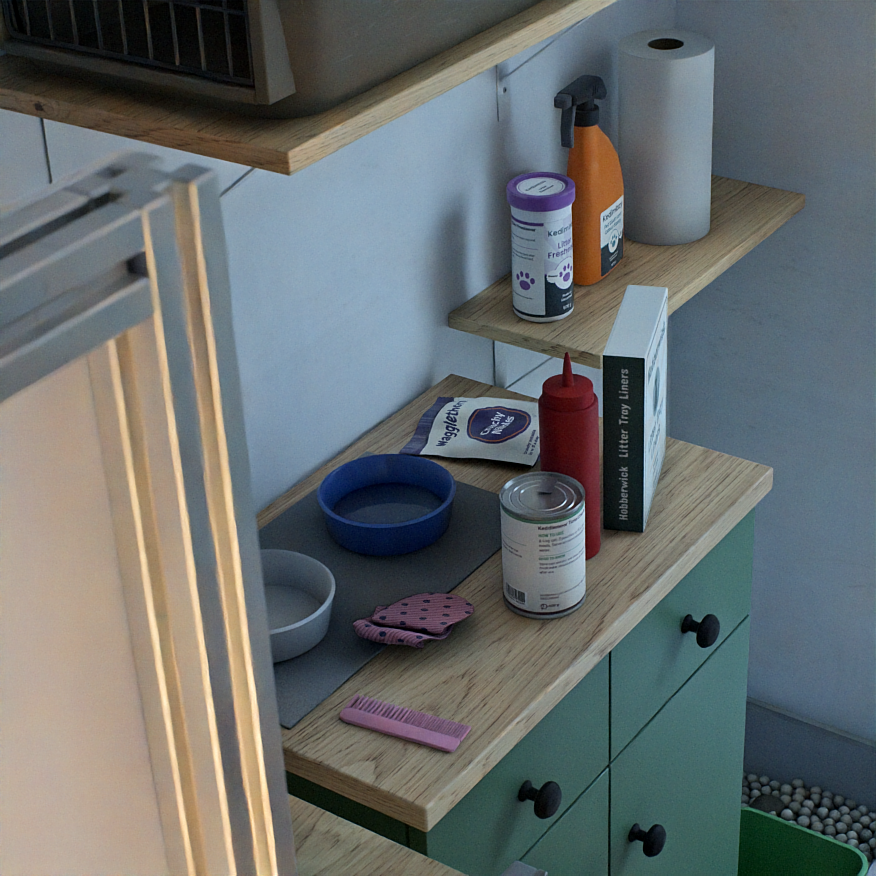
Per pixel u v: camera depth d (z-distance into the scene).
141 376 0.680
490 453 1.964
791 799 2.739
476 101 2.076
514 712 1.617
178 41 1.485
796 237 2.440
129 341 0.689
